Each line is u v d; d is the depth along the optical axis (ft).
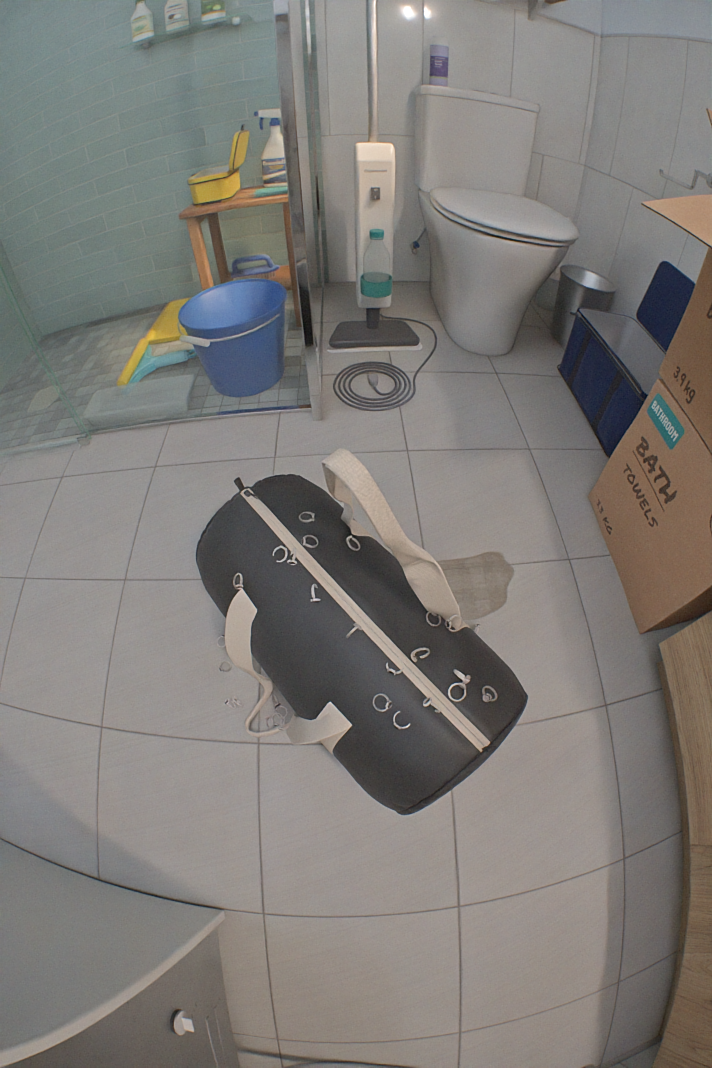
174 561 2.552
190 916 1.183
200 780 1.797
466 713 1.299
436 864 1.541
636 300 3.141
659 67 1.196
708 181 1.570
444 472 2.924
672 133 1.649
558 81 2.255
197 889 1.430
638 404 2.484
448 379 3.541
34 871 1.103
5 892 0.733
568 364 3.377
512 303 3.167
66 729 1.884
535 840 1.561
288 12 0.814
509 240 2.471
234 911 1.376
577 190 3.463
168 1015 0.522
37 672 2.071
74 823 1.552
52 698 1.986
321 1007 1.009
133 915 1.034
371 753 1.337
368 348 3.779
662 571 1.945
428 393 3.425
